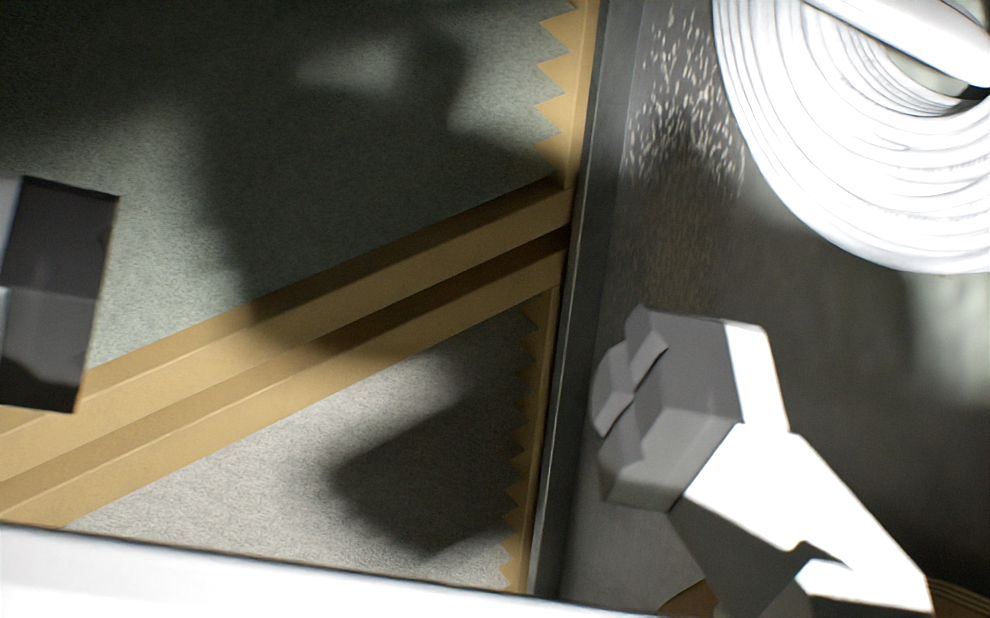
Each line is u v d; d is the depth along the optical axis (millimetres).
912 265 491
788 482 151
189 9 481
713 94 604
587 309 697
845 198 504
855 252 507
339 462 643
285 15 523
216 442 570
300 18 524
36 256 138
